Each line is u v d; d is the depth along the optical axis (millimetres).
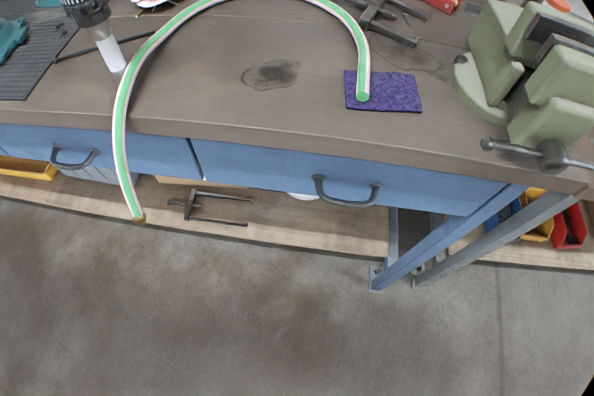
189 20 456
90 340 1035
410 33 451
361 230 1033
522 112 290
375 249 1003
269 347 1057
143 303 1112
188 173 539
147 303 1113
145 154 500
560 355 1010
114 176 1018
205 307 1115
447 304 1126
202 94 378
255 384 997
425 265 1194
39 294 1101
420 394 977
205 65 403
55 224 1247
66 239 1217
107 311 1090
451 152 344
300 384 1000
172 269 1177
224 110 365
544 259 984
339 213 1060
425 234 1260
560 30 244
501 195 448
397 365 1027
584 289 1134
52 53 422
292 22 452
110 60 340
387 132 355
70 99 378
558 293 1132
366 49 393
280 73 394
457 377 999
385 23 460
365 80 359
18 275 1130
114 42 328
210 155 476
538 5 252
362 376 1012
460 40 451
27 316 1055
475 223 547
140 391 966
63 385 948
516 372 993
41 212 1271
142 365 1009
